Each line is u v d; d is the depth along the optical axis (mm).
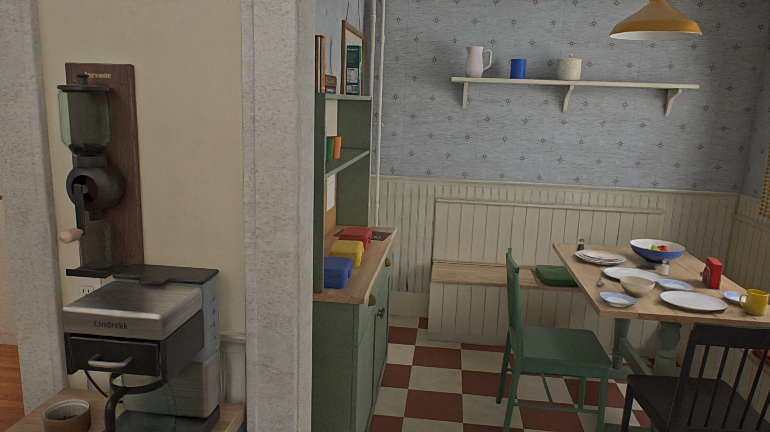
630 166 4010
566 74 3752
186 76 1238
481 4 3915
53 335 1379
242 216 1287
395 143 4175
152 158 1284
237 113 1241
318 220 2122
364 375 2510
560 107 3987
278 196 1247
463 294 3855
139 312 997
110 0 1224
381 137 4178
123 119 1254
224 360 1360
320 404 2273
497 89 4014
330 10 2944
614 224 4086
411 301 4403
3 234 3547
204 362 1188
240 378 1364
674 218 4042
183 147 1271
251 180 1242
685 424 2179
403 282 4375
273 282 1289
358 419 2399
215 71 1228
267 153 1231
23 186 1315
